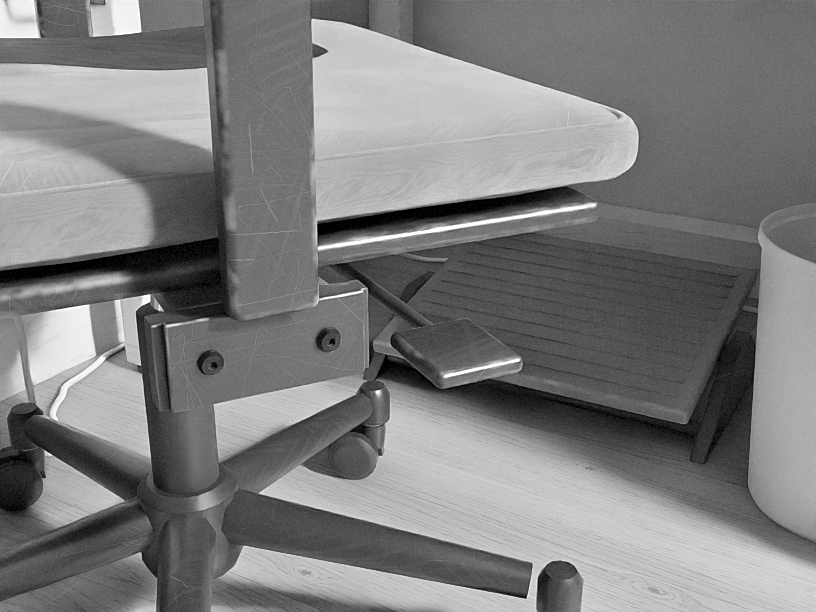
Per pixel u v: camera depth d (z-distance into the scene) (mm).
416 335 569
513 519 1017
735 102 1475
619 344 1198
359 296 526
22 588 765
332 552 791
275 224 477
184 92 580
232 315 487
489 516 1022
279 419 1202
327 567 948
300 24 448
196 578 733
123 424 1192
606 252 1363
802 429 949
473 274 1352
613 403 1127
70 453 927
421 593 914
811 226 1047
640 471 1098
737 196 1517
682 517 1020
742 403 1237
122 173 493
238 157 458
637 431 1176
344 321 528
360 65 719
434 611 892
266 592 915
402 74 641
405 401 1242
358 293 526
